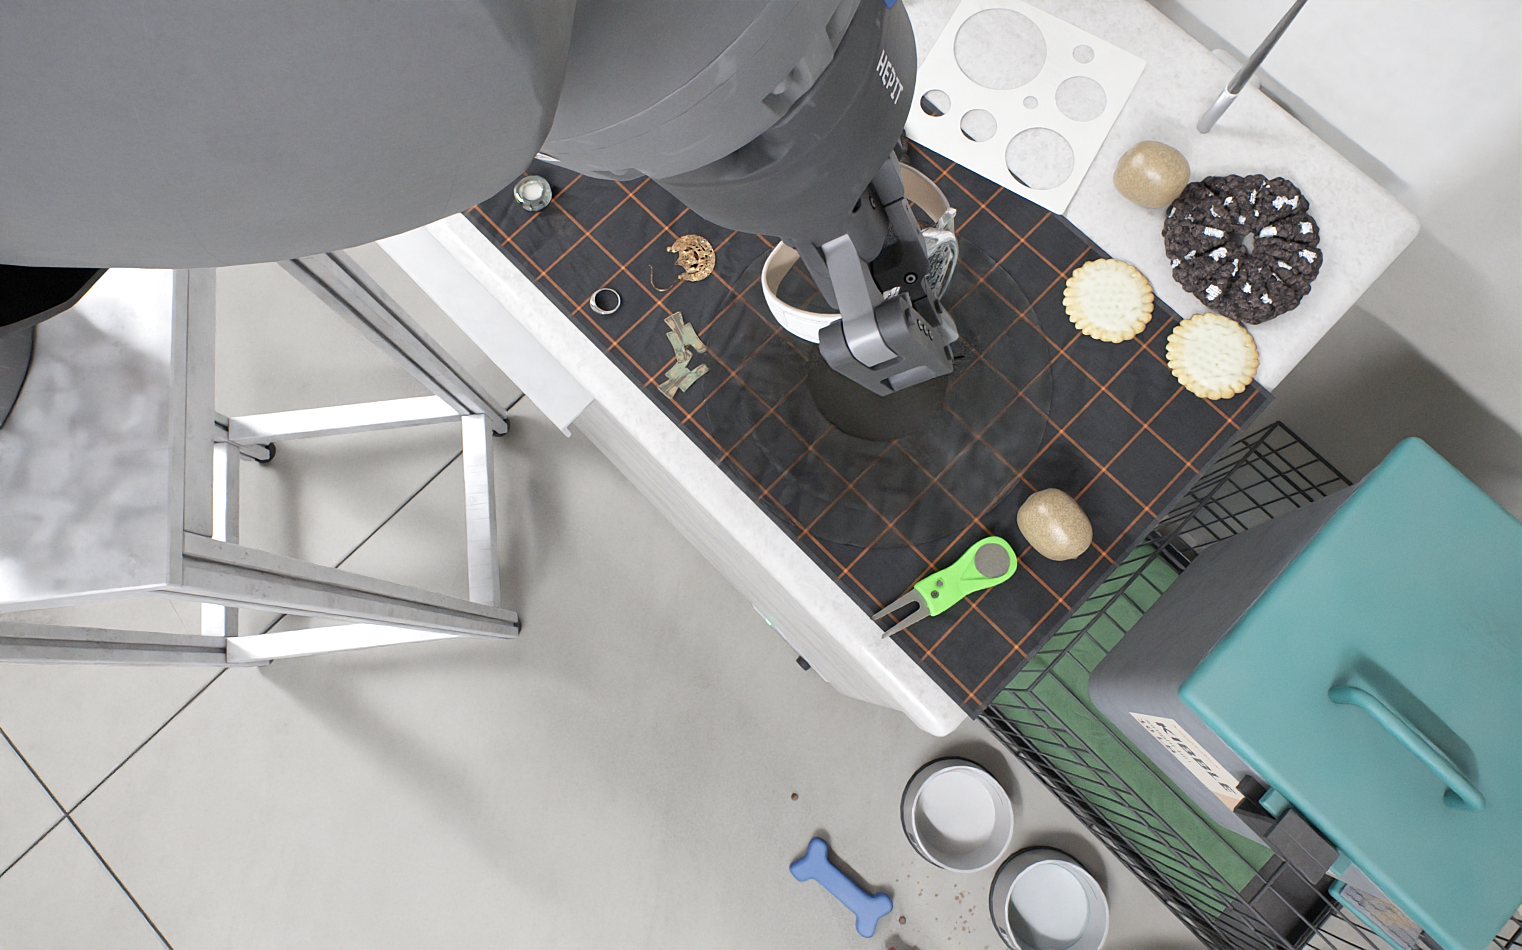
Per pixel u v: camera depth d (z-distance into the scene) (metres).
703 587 1.475
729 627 1.461
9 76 0.062
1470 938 0.610
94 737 1.454
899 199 0.259
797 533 0.628
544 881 1.393
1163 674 0.748
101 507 0.623
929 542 0.625
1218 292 0.639
